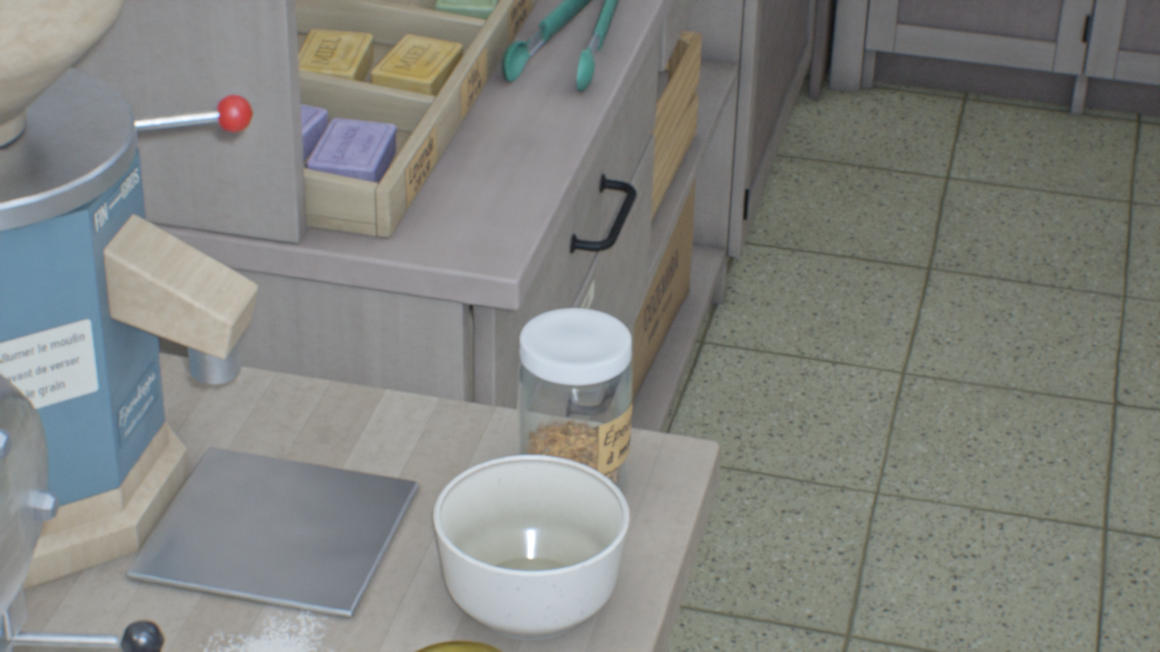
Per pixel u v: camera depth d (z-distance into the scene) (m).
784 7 3.502
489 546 1.440
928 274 3.493
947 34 3.912
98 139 1.354
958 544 2.928
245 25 1.721
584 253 2.174
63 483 1.409
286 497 1.495
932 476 3.051
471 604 1.365
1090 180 3.757
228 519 1.473
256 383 1.617
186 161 1.801
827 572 2.874
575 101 2.041
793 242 3.567
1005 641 2.769
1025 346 3.327
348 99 1.957
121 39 1.755
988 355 3.305
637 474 1.534
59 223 1.317
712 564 2.883
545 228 1.853
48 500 1.054
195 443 1.554
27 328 1.340
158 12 1.733
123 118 1.377
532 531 1.449
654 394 3.026
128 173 1.374
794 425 3.145
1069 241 3.587
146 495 1.463
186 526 1.466
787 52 3.629
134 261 1.360
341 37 2.052
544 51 2.126
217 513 1.479
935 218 3.640
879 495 3.013
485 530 1.440
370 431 1.570
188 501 1.489
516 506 1.442
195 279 1.374
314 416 1.584
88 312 1.358
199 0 1.719
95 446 1.408
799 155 3.810
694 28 3.175
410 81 1.988
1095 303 3.432
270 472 1.517
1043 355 3.308
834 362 3.281
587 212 2.159
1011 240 3.586
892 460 3.080
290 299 1.849
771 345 3.315
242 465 1.523
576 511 1.436
